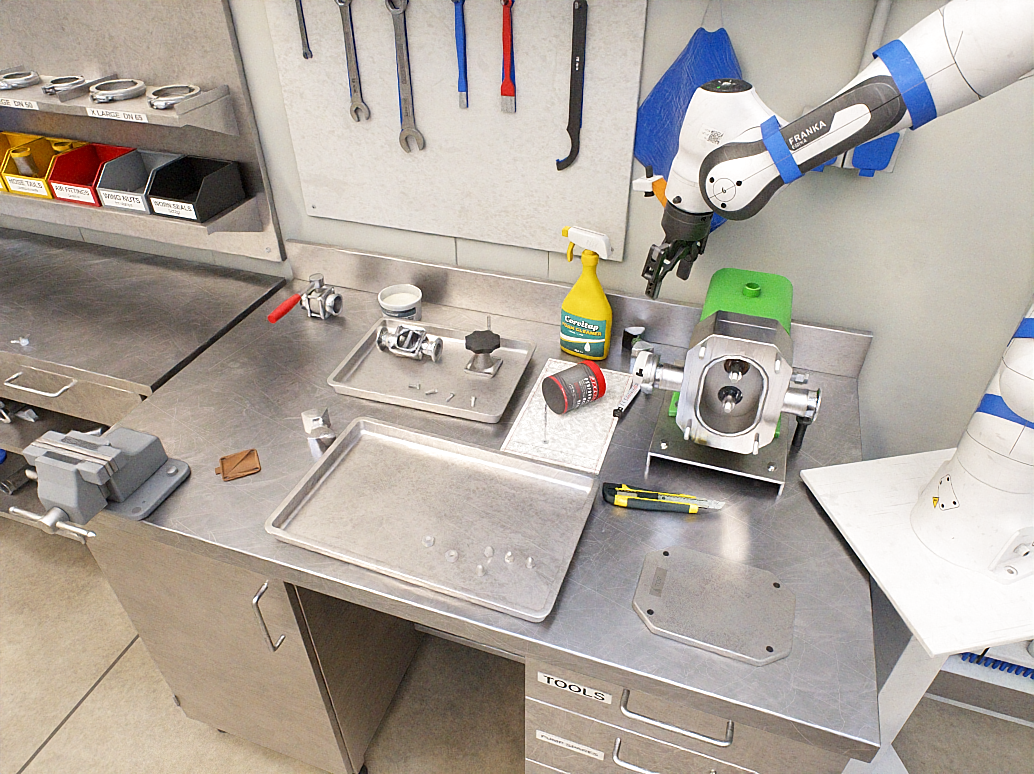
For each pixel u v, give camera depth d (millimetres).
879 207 1210
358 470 1186
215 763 1682
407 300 1574
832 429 1267
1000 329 1262
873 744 823
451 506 1119
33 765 1682
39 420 1833
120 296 1665
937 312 1282
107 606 2035
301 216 1637
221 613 1252
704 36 1102
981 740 1712
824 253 1287
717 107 947
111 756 1697
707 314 1095
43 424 1820
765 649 905
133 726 1755
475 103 1328
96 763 1684
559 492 1142
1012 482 911
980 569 986
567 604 977
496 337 1383
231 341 1509
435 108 1360
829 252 1283
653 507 1107
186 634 1360
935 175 1154
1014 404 801
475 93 1317
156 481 1154
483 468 1188
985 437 914
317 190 1564
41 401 1563
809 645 924
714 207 929
